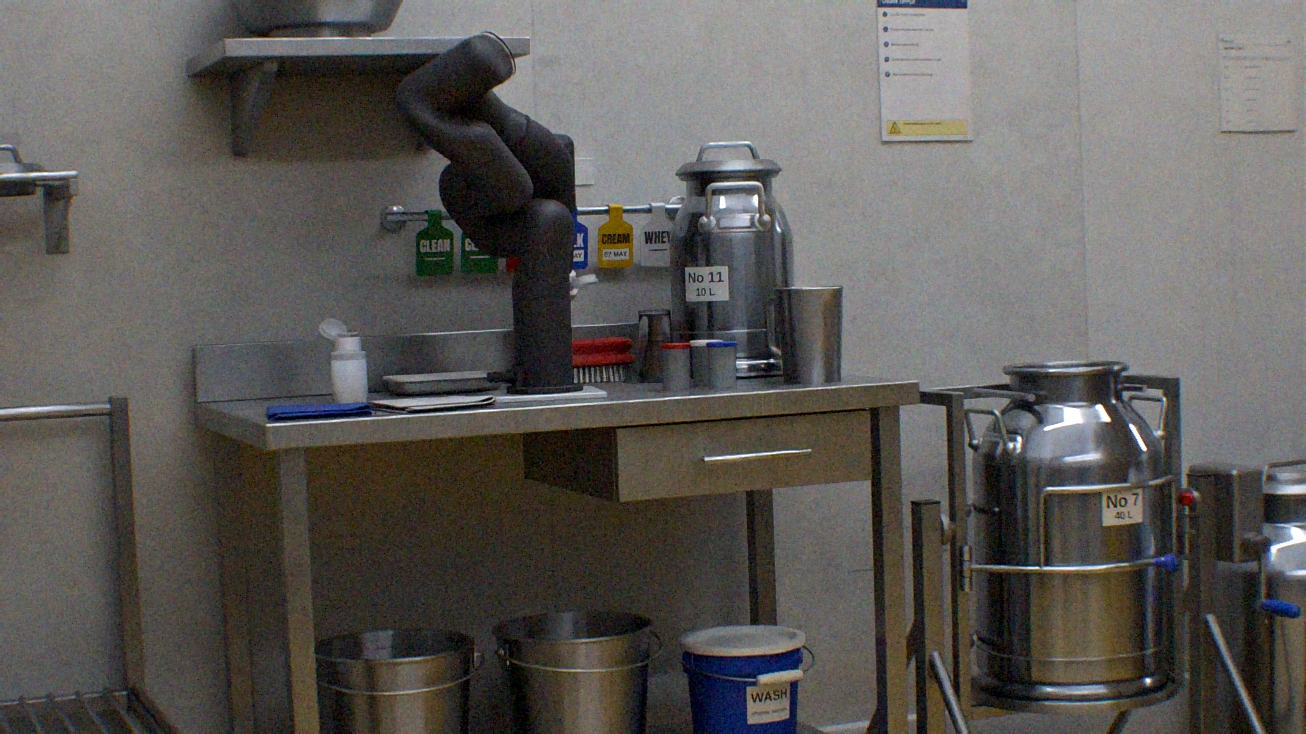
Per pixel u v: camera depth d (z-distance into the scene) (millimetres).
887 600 3551
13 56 3593
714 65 4085
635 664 3509
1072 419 3716
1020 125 4346
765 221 3734
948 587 4313
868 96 4212
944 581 4309
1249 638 4218
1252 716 3830
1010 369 3802
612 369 3843
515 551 3962
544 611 3987
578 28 3979
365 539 3854
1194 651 3970
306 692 3183
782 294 3576
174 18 3696
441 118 3292
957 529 3750
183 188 3712
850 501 4223
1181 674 3945
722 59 4091
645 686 3586
